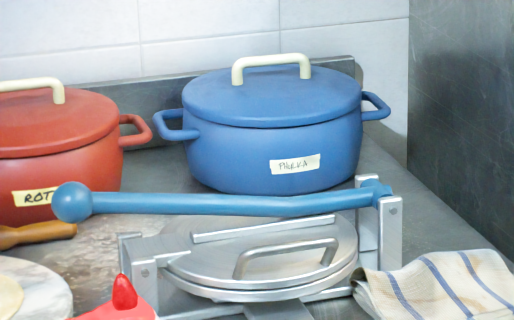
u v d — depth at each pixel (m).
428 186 1.814
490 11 1.555
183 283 1.270
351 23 1.850
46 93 1.614
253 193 1.591
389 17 1.866
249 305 1.305
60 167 1.490
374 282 1.325
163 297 1.324
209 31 1.785
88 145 1.514
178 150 1.767
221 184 1.603
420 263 1.354
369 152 1.750
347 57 1.827
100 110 1.567
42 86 1.560
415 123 1.831
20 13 1.693
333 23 1.841
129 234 1.323
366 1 1.846
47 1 1.699
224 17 1.785
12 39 1.701
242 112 1.561
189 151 1.632
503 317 1.292
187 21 1.770
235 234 1.319
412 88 1.825
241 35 1.802
